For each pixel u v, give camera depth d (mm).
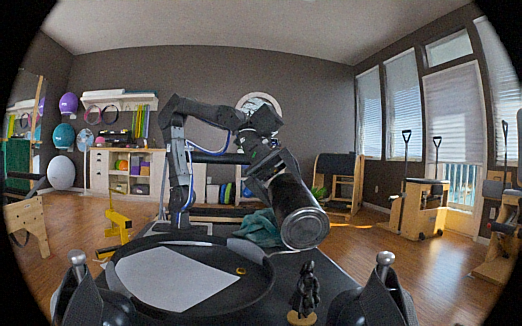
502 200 1190
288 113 4386
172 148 724
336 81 4554
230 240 635
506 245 1212
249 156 608
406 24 2580
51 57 2611
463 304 835
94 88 3602
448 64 2167
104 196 3423
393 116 3546
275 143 4196
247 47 4165
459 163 2117
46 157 3022
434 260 1549
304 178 4502
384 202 3653
